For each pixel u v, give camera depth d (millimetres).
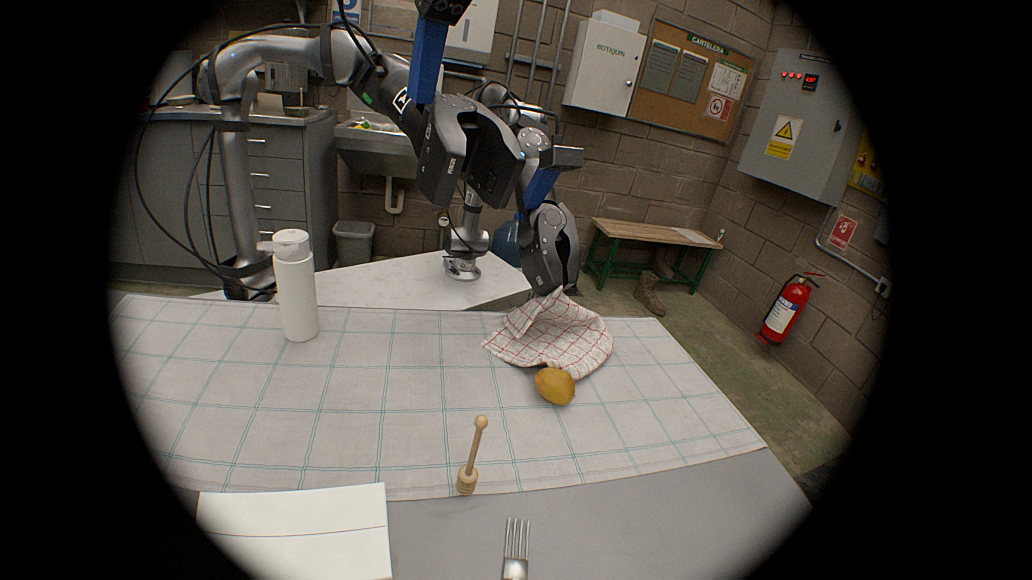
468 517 312
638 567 287
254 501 184
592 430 429
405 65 413
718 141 2319
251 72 486
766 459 418
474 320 594
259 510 181
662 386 524
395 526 291
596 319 567
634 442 421
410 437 377
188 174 1327
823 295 1721
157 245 1433
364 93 429
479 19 1631
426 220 2231
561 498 344
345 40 398
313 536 177
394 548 274
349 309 559
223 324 468
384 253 2287
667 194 2477
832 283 1674
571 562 287
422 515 305
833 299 1661
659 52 1959
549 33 1831
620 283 2570
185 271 1587
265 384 396
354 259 1922
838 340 1611
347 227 1984
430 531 294
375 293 839
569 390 439
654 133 2231
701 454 416
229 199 540
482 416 289
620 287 2509
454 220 2268
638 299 2364
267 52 429
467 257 952
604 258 2647
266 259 616
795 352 1860
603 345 547
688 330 2132
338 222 1927
